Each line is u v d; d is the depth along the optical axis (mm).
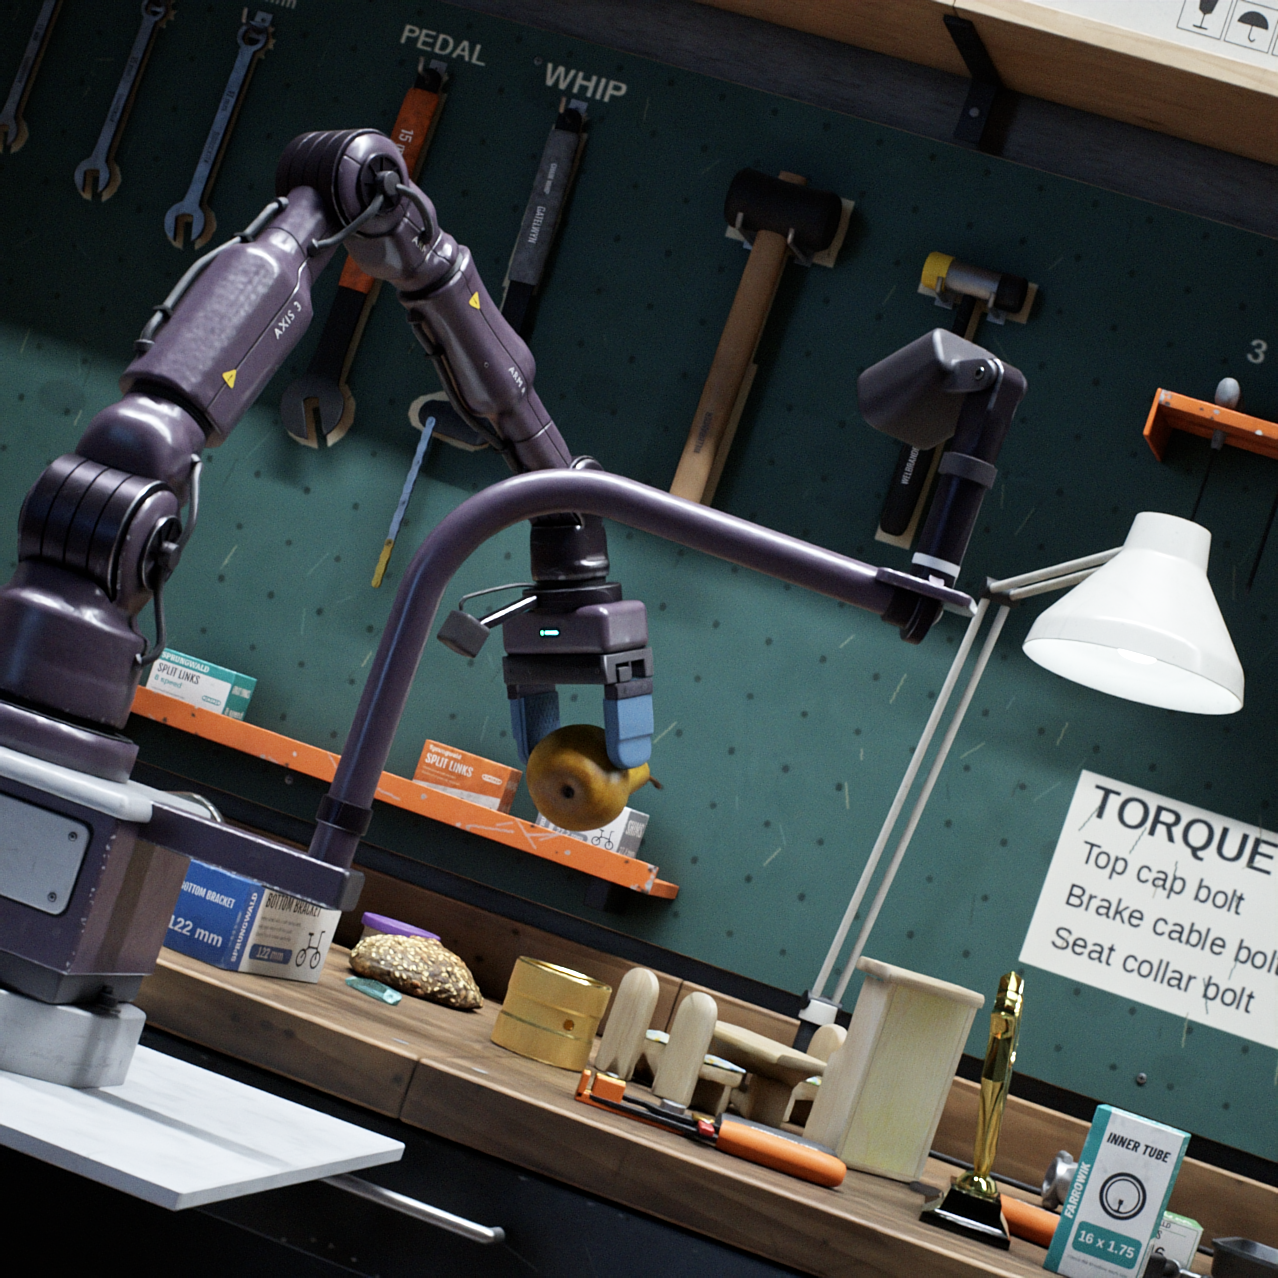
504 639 2421
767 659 2981
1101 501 2930
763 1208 2224
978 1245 2288
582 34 3113
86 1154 1785
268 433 3111
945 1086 2566
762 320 2984
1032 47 2832
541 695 2441
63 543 2039
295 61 3148
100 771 2035
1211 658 2399
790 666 2975
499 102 3098
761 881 2959
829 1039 2761
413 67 3121
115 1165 1782
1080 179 2992
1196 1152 2871
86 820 1966
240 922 2419
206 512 3115
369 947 2738
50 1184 3026
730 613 2993
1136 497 2924
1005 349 2965
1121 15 2775
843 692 2962
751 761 2973
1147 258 2946
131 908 2035
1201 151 2970
